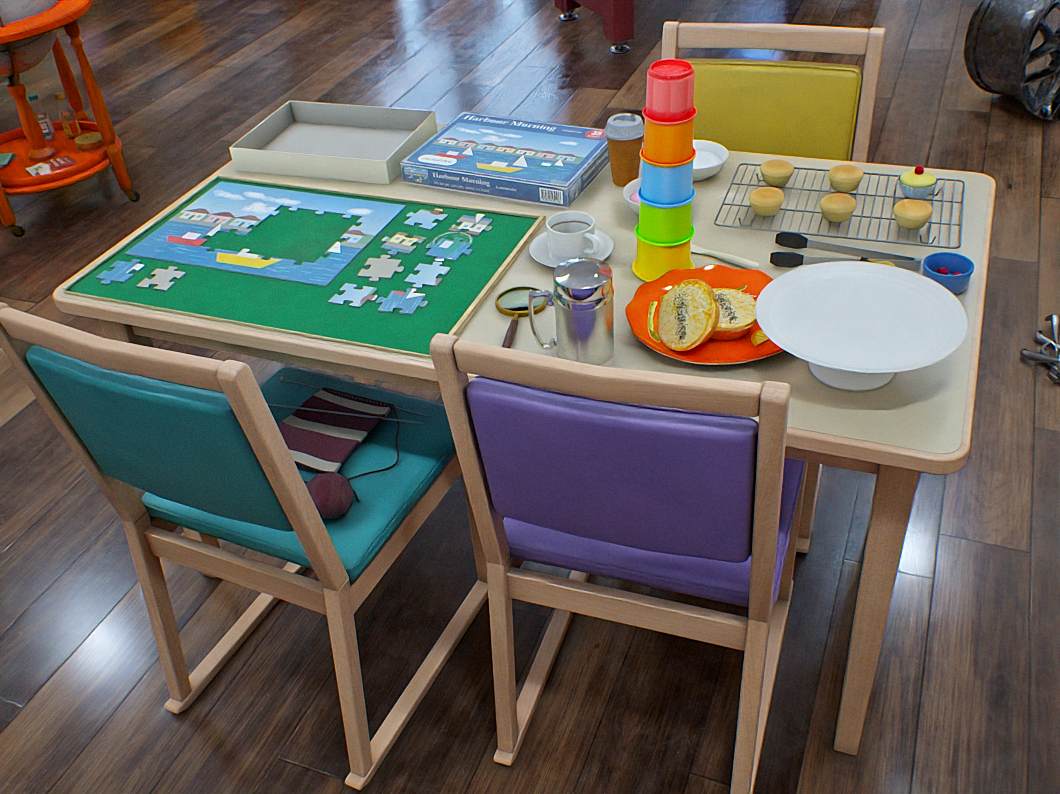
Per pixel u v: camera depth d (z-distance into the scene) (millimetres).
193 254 1874
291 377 2046
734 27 2142
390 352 1600
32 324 1395
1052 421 2492
